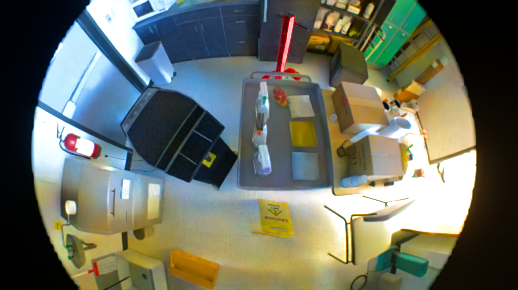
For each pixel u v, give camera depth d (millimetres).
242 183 707
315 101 824
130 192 947
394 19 931
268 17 1212
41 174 363
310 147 750
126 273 1056
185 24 1297
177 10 1089
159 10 1066
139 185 1069
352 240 935
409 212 1323
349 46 1537
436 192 1349
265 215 1059
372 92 733
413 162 693
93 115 1031
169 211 1421
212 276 1229
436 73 1014
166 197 1461
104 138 1110
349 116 715
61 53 409
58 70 449
